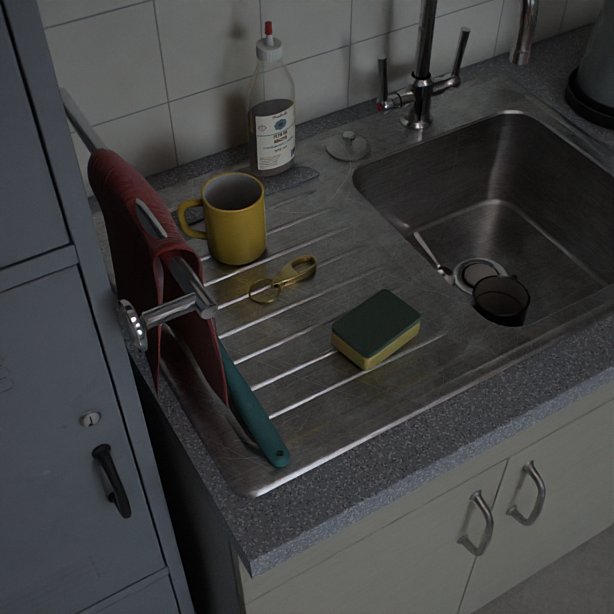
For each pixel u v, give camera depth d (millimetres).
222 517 848
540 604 1703
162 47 1086
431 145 1278
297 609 1061
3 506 820
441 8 1296
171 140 1192
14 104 549
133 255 838
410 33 1297
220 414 922
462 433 906
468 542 1207
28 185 595
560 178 1304
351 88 1308
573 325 1007
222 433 905
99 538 949
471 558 1310
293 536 824
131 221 807
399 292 1056
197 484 912
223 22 1109
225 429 908
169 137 1187
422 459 884
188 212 1157
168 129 1177
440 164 1316
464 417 921
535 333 1001
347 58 1263
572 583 1733
